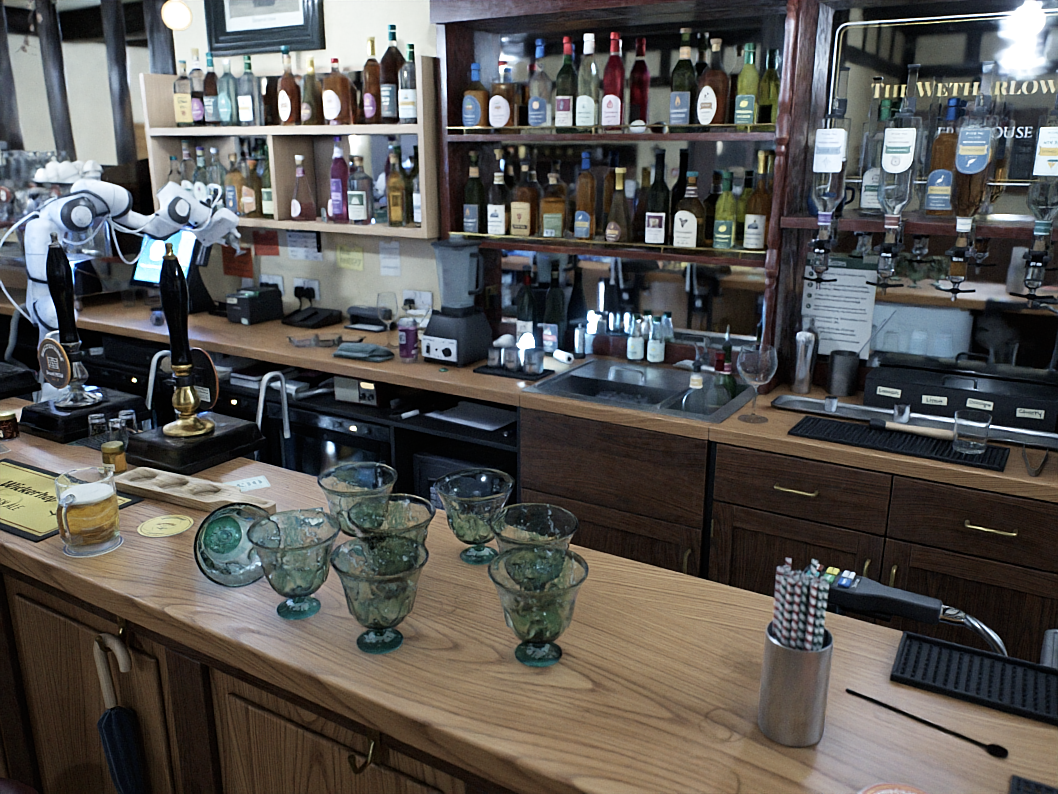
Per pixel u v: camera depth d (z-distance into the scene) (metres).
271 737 1.374
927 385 2.438
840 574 1.368
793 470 2.264
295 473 1.837
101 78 8.349
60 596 1.617
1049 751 0.997
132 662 1.546
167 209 3.176
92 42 7.964
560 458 2.642
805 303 2.728
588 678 1.133
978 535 2.062
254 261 4.011
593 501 2.616
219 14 3.727
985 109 2.139
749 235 2.678
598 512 2.616
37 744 1.863
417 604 1.315
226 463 1.894
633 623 1.263
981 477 2.028
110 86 4.270
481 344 3.034
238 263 4.069
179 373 1.868
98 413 2.088
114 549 1.494
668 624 1.260
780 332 2.679
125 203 3.022
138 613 1.334
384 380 2.946
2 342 4.238
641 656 1.182
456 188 3.168
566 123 2.894
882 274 2.302
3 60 4.711
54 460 1.913
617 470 2.546
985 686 1.111
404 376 2.895
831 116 2.278
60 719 1.748
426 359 3.055
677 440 2.420
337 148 3.355
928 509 2.108
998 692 1.099
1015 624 2.072
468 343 2.975
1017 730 1.032
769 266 2.552
